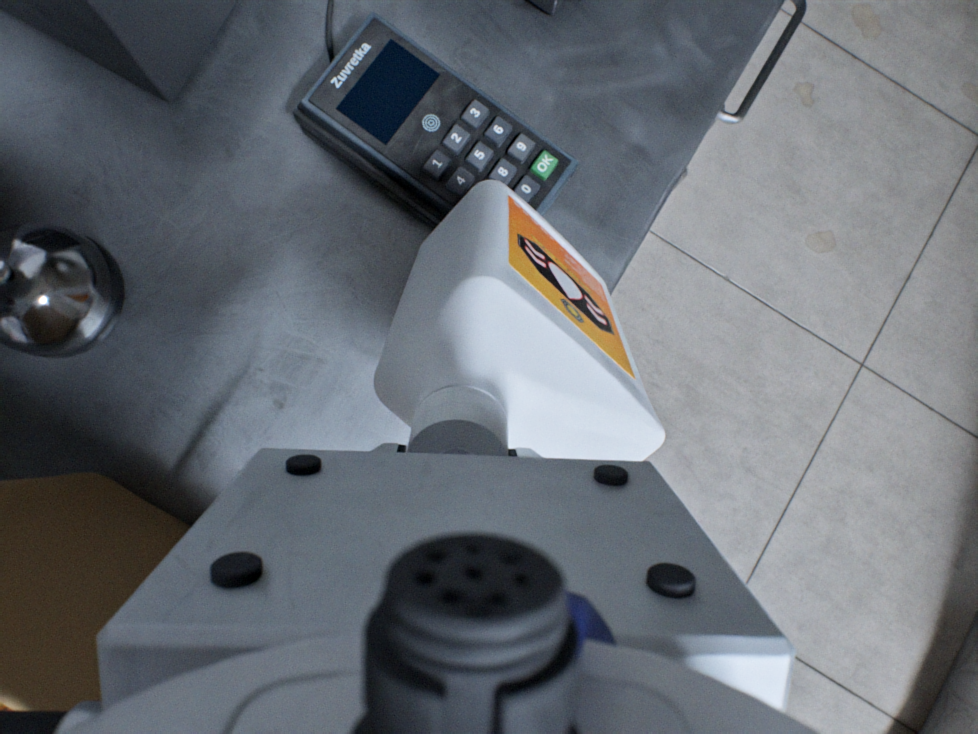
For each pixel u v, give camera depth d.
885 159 1.493
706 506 1.388
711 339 1.423
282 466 0.118
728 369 1.419
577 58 0.500
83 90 0.469
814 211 1.468
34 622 0.246
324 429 0.460
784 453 1.411
